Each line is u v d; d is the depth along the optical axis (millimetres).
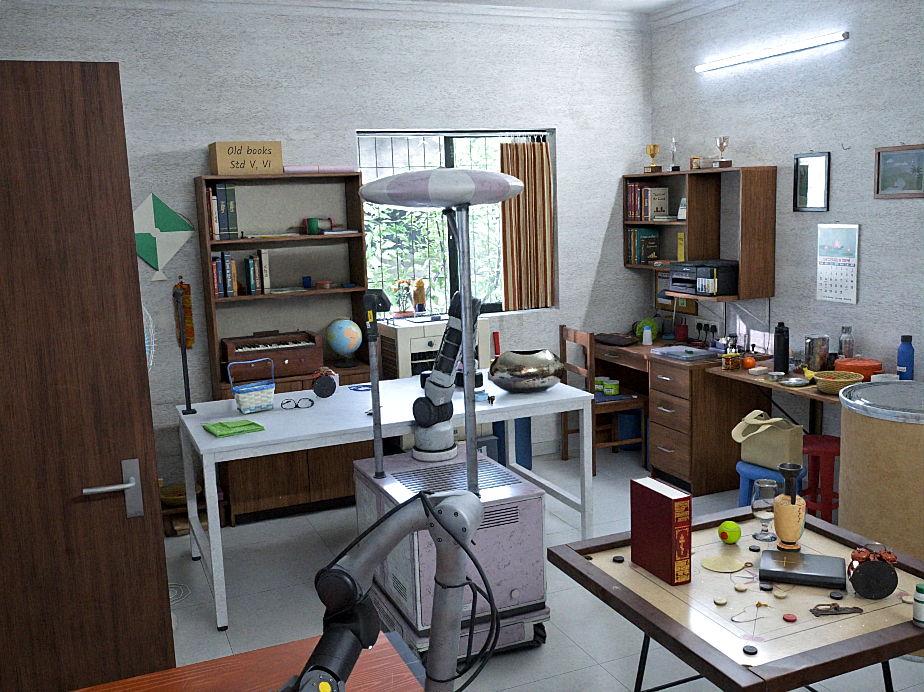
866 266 4392
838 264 4540
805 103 4654
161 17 4657
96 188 2200
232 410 4117
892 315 4278
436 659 1337
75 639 2328
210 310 4723
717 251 5378
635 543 2548
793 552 2516
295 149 5015
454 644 1336
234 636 3566
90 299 2230
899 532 3155
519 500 3241
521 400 4099
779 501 2585
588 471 4220
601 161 5787
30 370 2203
